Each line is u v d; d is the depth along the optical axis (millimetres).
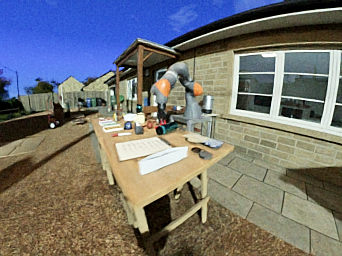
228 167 1752
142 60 2498
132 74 5810
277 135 1707
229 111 2400
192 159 535
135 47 2545
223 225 842
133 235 741
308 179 1248
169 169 452
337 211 646
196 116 1520
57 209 792
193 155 573
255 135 2008
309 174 1324
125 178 380
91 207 924
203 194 830
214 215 950
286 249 527
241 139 2236
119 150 573
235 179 1455
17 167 1149
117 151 564
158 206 1047
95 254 541
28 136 2393
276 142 1730
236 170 1662
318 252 410
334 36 786
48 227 606
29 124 3681
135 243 680
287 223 730
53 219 685
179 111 2672
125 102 7170
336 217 594
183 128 914
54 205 823
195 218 929
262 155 1941
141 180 378
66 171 1360
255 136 2013
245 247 628
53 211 757
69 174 1315
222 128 2541
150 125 989
